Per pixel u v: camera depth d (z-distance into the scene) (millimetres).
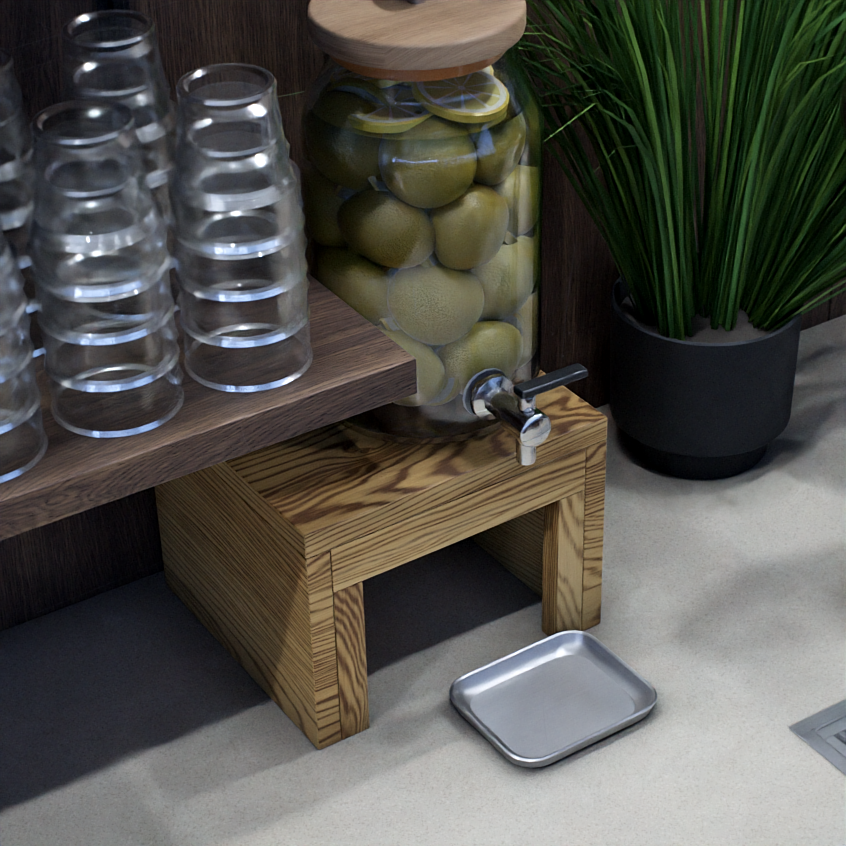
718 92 1492
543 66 1390
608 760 1296
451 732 1323
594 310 1605
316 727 1300
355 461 1282
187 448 1074
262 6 1307
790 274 1502
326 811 1263
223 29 1299
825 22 1464
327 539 1227
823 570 1463
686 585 1451
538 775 1286
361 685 1304
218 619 1393
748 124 1416
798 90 1489
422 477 1265
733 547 1489
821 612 1421
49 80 1247
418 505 1258
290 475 1270
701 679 1362
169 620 1431
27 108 1248
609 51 1418
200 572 1393
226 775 1293
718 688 1354
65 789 1286
